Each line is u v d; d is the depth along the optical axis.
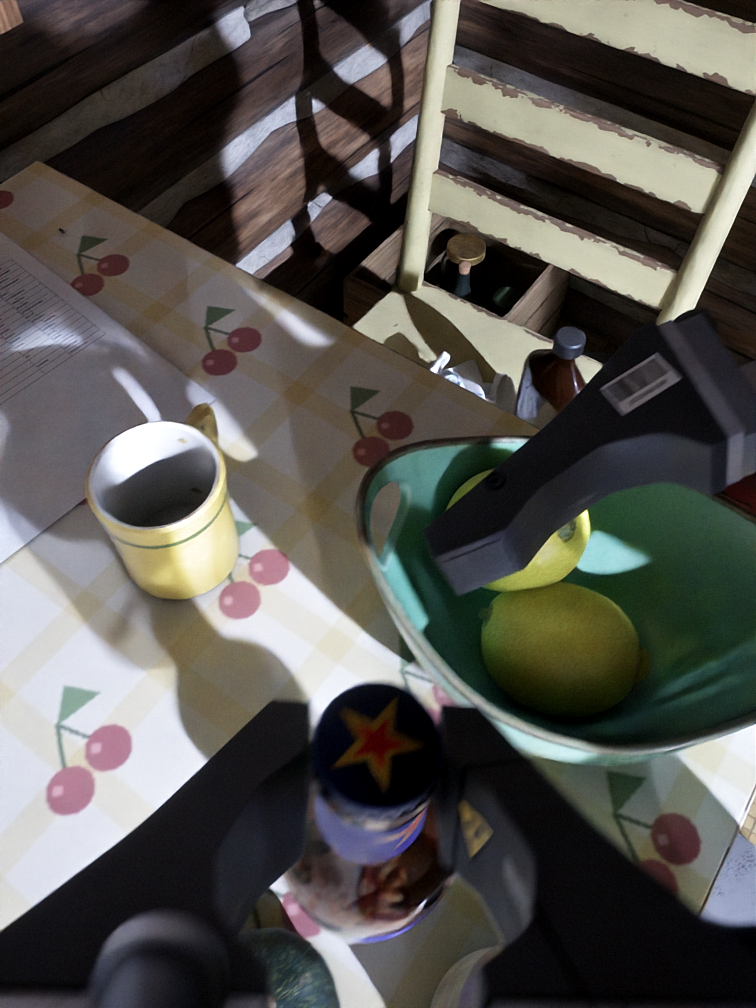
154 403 0.633
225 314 0.690
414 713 0.165
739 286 1.467
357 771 0.159
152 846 0.136
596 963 0.116
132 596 0.546
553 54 1.349
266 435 0.621
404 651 0.529
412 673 0.521
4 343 0.663
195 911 0.123
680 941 0.120
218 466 0.492
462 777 0.162
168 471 0.543
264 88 1.140
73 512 0.580
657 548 0.523
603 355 1.626
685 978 0.114
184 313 0.689
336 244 1.514
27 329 0.672
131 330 0.677
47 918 0.120
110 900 0.124
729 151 1.312
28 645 0.525
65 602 0.542
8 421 0.620
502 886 0.151
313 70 1.212
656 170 0.847
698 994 0.111
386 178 1.557
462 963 0.410
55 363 0.653
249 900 0.155
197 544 0.496
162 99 1.016
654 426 0.206
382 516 0.584
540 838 0.142
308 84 1.249
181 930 0.104
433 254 1.675
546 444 0.213
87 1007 0.107
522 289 1.670
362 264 1.447
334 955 0.434
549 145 0.894
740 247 1.389
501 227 0.994
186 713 0.504
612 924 0.123
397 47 1.382
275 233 1.384
